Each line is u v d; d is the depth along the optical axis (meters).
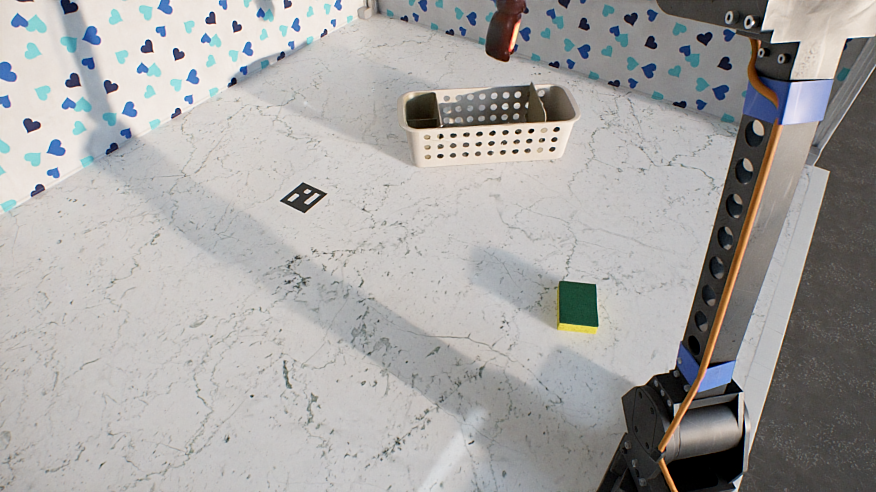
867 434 1.495
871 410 1.545
